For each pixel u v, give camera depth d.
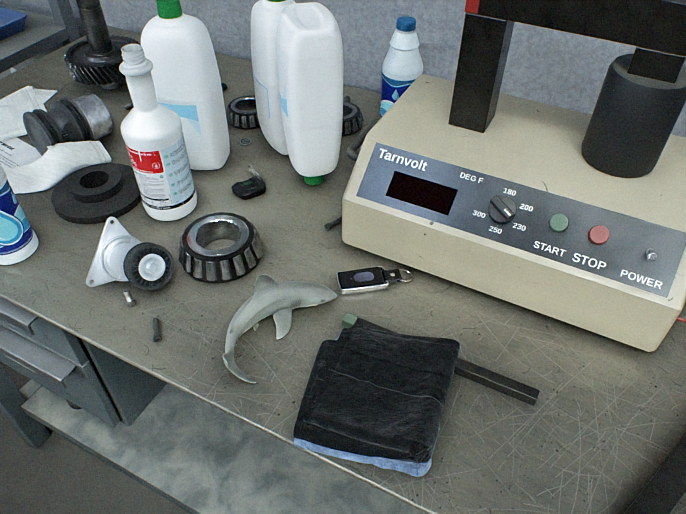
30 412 1.407
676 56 0.587
